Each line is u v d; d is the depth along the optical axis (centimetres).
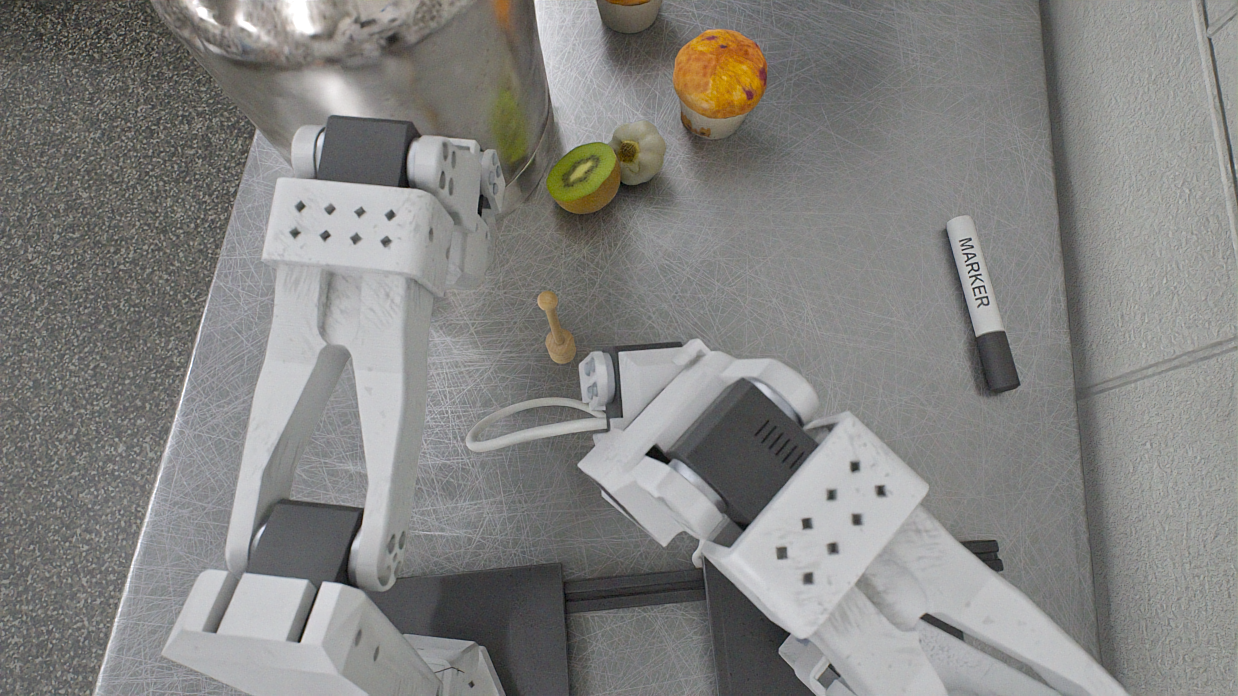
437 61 35.6
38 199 153.4
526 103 45.4
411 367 22.2
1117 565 45.7
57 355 143.0
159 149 157.0
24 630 127.6
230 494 47.1
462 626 42.0
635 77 56.7
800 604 16.5
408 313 21.9
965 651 26.0
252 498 21.3
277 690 22.1
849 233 52.6
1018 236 52.4
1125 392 46.4
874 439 17.6
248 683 21.4
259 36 31.9
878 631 17.3
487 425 45.2
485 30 36.6
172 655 18.6
